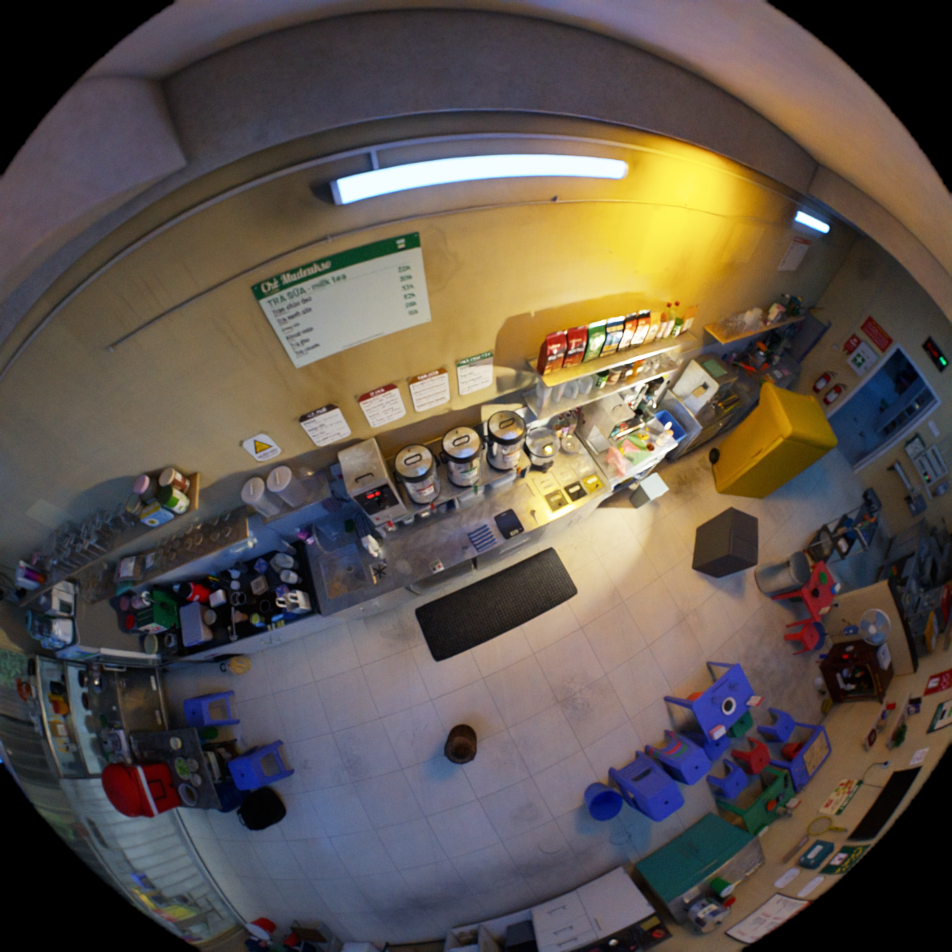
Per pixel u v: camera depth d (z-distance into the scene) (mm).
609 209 1084
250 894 950
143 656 1603
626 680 2305
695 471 3336
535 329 1578
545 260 1229
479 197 897
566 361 1685
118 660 1552
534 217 1031
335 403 1421
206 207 550
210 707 2123
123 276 538
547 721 2184
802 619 2310
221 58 200
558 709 2231
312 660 2463
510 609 2696
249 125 391
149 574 1437
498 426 1875
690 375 2627
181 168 378
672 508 3118
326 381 1297
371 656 2503
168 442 1086
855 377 2761
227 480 1461
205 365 942
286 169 584
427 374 1536
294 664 2434
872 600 1591
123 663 1589
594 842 1538
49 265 286
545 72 488
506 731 2159
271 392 1199
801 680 1971
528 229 1071
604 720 2144
